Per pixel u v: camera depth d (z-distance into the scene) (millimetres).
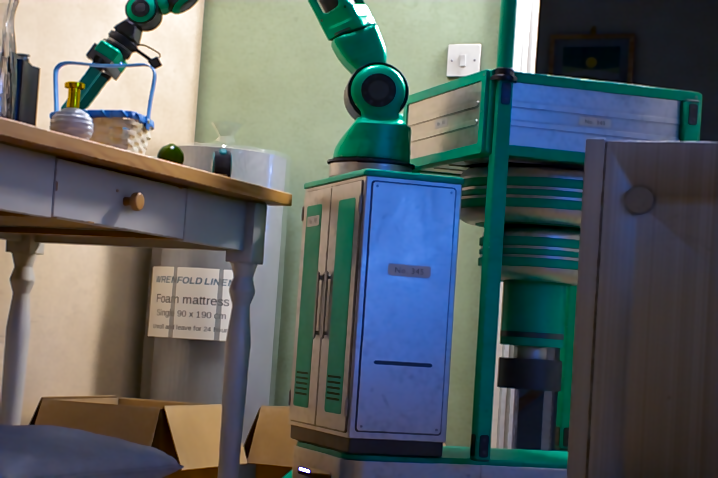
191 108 4508
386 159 3368
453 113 3368
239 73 4499
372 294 3153
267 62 4472
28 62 2745
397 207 3177
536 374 3402
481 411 3158
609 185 1304
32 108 2742
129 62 4191
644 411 1278
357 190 3191
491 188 3190
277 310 4395
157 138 4338
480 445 3152
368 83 3384
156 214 3052
